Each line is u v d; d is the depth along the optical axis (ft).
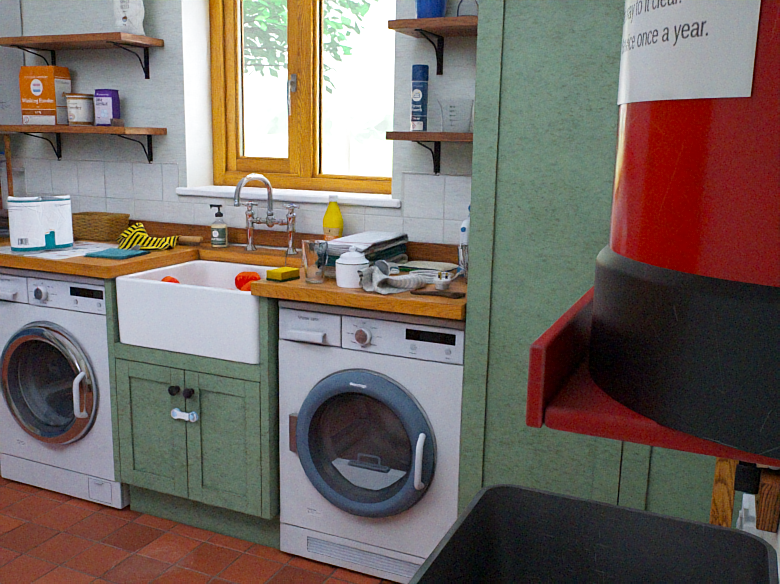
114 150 10.709
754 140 0.487
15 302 9.301
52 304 9.023
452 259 8.877
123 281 8.394
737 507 6.167
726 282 0.509
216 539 8.622
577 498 2.803
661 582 2.702
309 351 7.729
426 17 8.092
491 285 6.716
